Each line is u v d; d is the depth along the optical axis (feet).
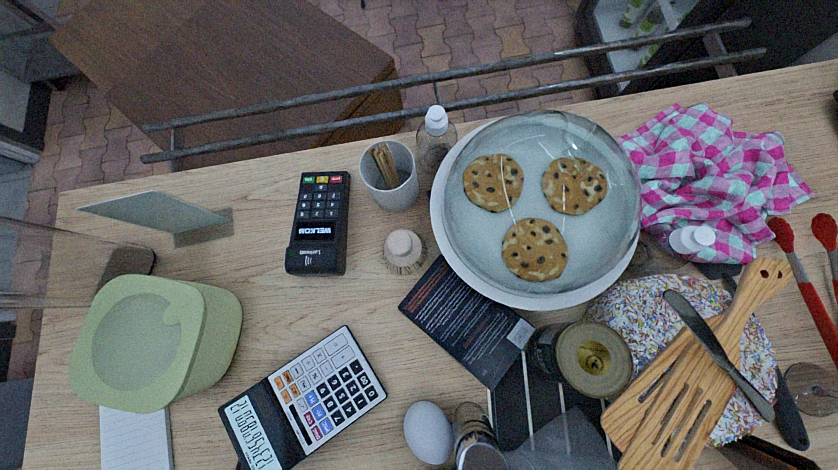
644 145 1.656
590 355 1.091
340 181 1.656
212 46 3.910
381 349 1.537
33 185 5.390
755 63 3.709
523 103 5.069
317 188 1.647
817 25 3.230
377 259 1.642
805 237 1.514
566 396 1.423
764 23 3.092
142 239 1.767
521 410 1.423
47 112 5.711
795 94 1.683
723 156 1.554
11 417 3.829
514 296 1.265
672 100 1.726
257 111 2.399
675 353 1.181
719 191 1.388
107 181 5.301
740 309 1.188
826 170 1.579
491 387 1.378
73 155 5.472
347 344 1.505
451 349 1.443
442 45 5.439
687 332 1.199
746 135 1.636
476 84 5.213
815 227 1.507
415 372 1.502
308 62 3.748
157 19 4.311
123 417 1.526
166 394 1.212
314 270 1.488
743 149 1.475
